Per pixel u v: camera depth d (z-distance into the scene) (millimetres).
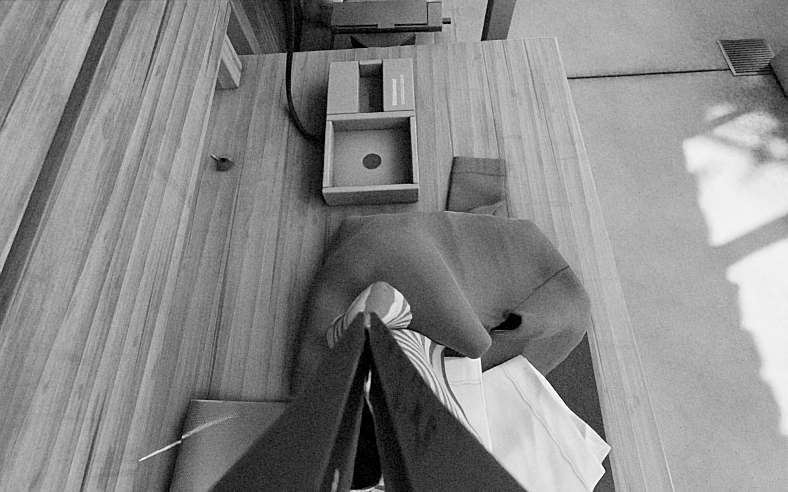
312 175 484
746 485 1045
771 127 1481
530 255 408
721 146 1459
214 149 508
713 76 1590
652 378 1160
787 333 1190
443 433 64
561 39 1712
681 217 1356
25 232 222
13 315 206
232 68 529
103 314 267
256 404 380
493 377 361
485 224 405
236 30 586
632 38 1693
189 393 391
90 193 260
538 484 337
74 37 252
